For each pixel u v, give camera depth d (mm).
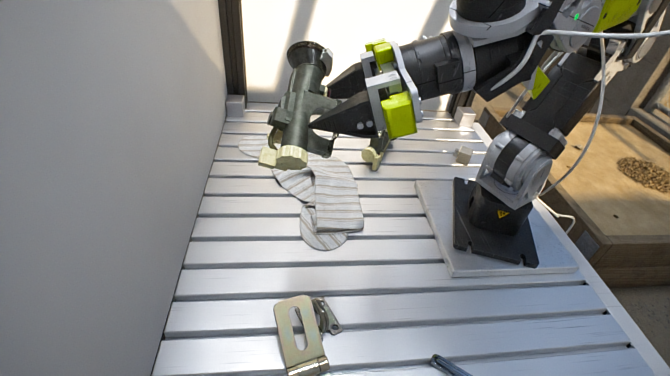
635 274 1456
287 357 381
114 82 284
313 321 403
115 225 289
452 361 426
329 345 412
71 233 229
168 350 386
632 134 2159
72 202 230
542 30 278
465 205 604
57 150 214
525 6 274
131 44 313
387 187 657
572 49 326
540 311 481
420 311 461
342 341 418
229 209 566
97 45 257
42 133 200
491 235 553
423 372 400
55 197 213
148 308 359
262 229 541
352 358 404
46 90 203
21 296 185
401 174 693
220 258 490
